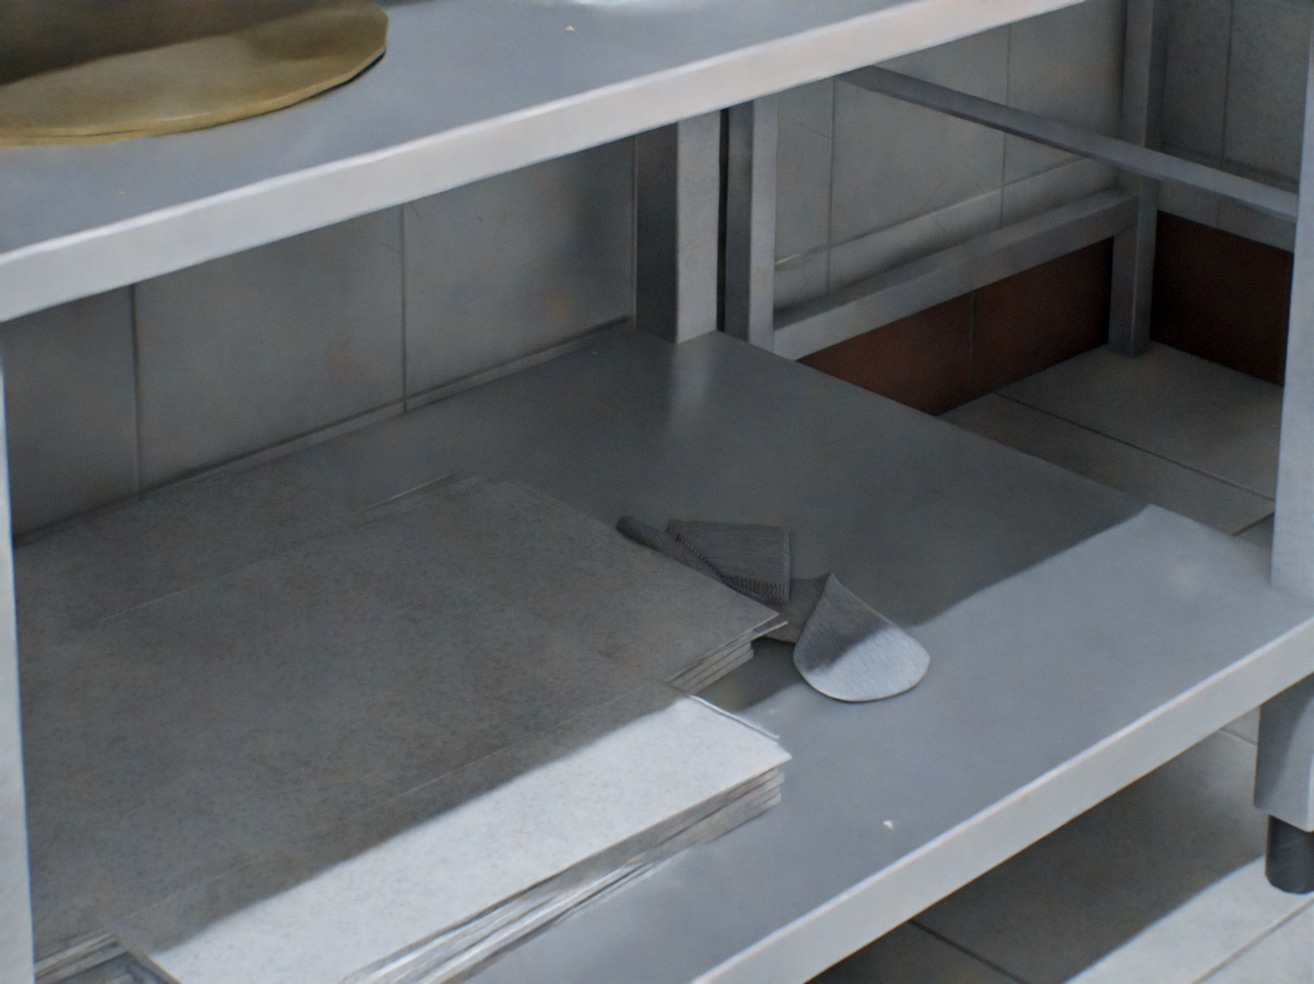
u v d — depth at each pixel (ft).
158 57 3.622
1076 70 7.609
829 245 7.019
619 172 6.436
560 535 5.199
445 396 6.189
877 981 5.164
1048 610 5.228
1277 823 5.446
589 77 3.674
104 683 4.656
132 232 3.150
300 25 3.770
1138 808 5.732
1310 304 5.160
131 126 3.389
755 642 5.082
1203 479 7.168
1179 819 5.699
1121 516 5.598
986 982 5.172
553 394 6.057
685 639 4.853
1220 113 7.695
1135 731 4.862
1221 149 7.715
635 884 4.366
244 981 3.920
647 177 6.292
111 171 3.289
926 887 4.509
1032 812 4.684
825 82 6.883
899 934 5.302
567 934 4.239
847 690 4.911
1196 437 7.402
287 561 5.072
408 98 3.571
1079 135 6.112
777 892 4.358
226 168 3.311
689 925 4.270
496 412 5.962
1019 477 5.749
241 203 3.251
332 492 5.589
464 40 3.807
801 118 6.847
